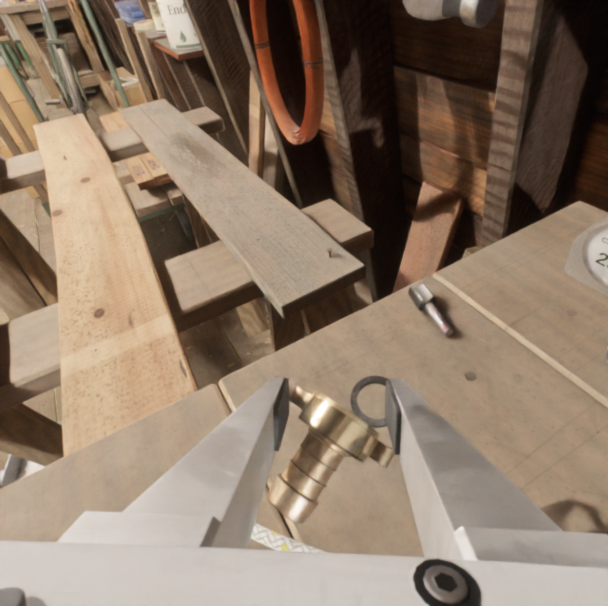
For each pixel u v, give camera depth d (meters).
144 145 1.065
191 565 0.055
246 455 0.107
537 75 0.416
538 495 0.217
